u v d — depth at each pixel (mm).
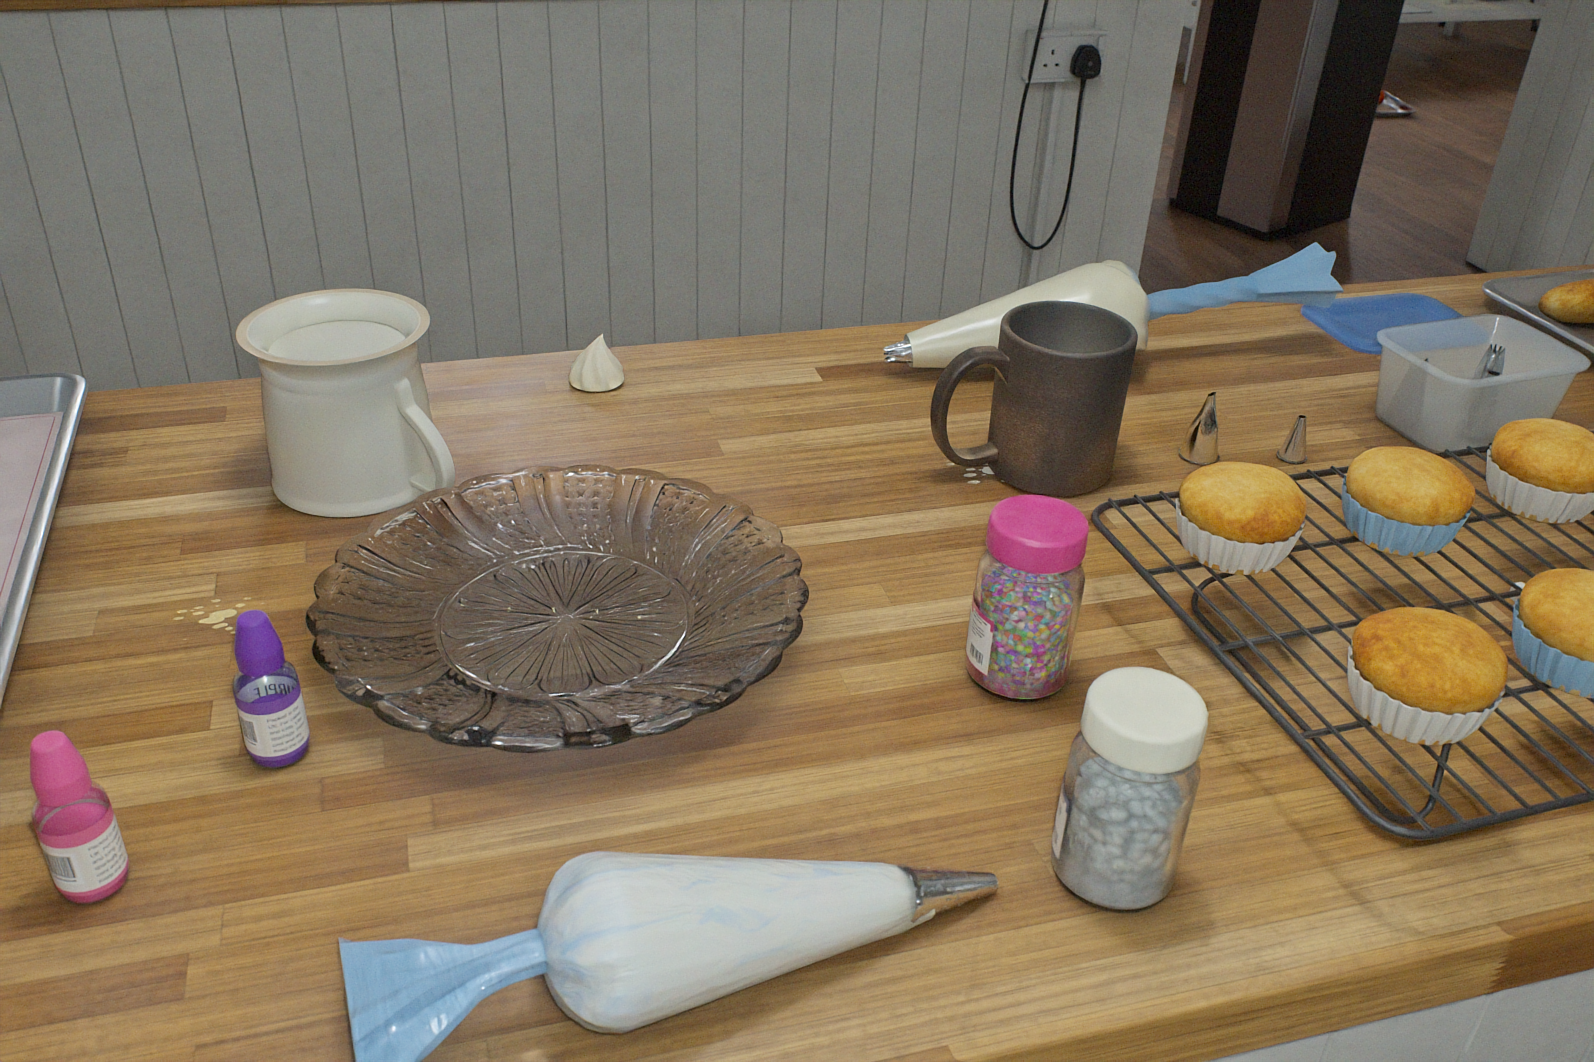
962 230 2590
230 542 777
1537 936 571
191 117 2125
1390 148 4698
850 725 663
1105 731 528
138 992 519
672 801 615
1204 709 536
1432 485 692
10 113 2054
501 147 2277
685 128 2344
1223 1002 534
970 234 2599
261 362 770
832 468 871
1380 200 4228
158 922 548
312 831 592
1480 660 570
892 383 976
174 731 643
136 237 2195
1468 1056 636
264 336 790
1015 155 2508
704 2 2243
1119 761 529
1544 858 604
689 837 597
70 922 546
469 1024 512
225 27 2072
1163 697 541
